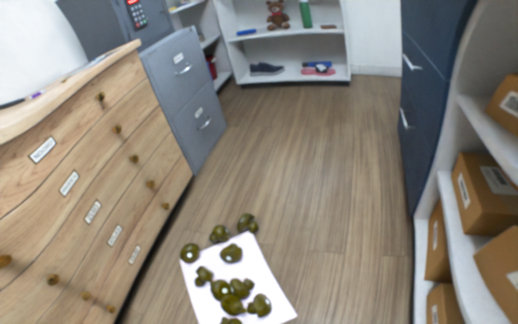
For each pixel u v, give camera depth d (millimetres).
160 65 1026
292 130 1496
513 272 312
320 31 1516
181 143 1234
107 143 745
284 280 849
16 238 450
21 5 846
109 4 777
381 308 671
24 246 463
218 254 973
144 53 947
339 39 1747
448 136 520
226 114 1804
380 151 1216
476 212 397
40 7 893
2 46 801
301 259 898
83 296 581
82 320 592
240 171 1326
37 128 484
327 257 879
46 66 931
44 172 511
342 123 1452
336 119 1493
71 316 563
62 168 570
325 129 1441
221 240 978
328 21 1666
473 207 412
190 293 863
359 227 938
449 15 384
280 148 1396
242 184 1253
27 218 469
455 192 526
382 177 1092
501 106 327
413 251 788
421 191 707
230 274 895
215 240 992
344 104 1601
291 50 1944
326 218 1007
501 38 342
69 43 1020
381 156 1189
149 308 830
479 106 385
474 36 350
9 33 816
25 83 862
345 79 1704
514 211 360
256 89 2012
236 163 1379
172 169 1097
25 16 854
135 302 854
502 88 325
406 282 709
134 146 871
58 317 532
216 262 945
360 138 1322
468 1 335
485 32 342
